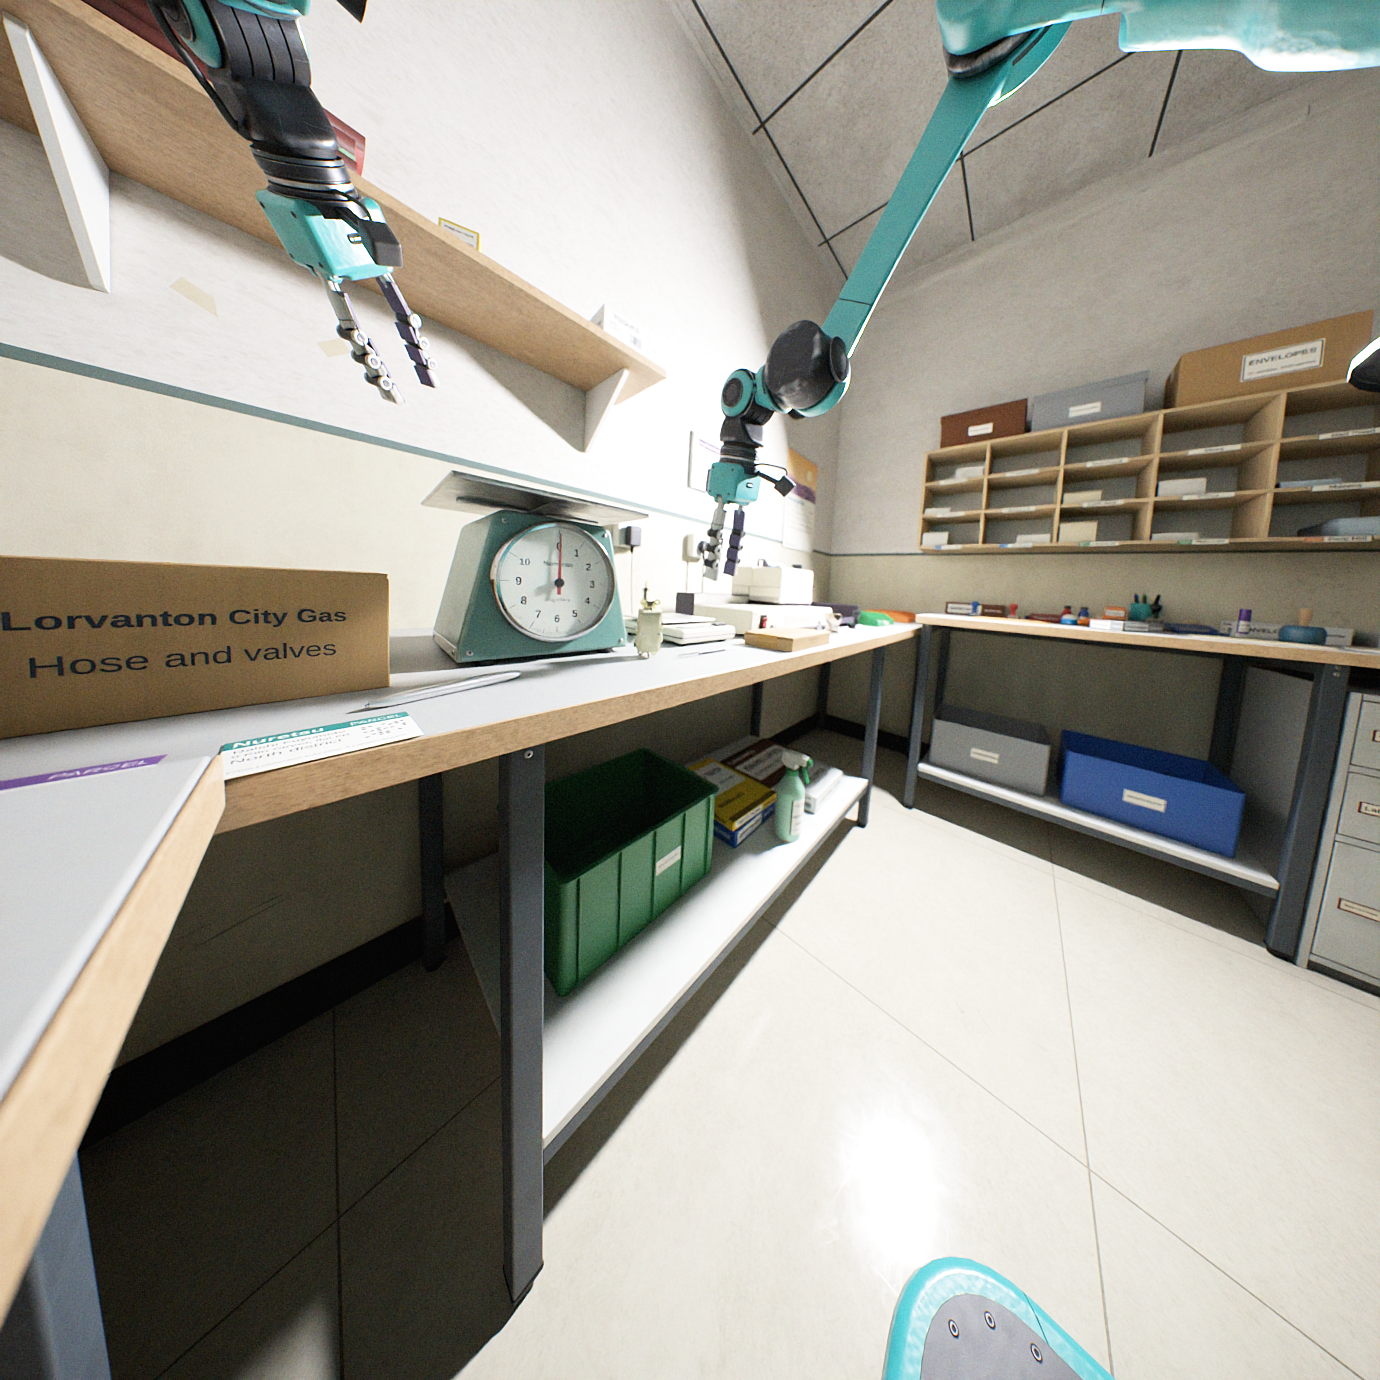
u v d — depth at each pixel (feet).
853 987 2.539
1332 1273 1.421
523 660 1.675
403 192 2.154
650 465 3.807
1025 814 4.781
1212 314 4.105
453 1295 1.313
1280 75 3.550
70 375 1.432
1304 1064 2.139
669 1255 1.434
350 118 1.951
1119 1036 2.278
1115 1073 2.087
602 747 3.660
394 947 2.431
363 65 1.963
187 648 0.852
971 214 5.230
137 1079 1.667
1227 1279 1.409
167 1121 1.678
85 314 1.442
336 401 2.037
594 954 1.968
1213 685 4.165
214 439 1.728
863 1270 1.419
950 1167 1.707
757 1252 1.452
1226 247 4.016
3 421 1.337
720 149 4.142
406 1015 2.203
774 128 4.383
